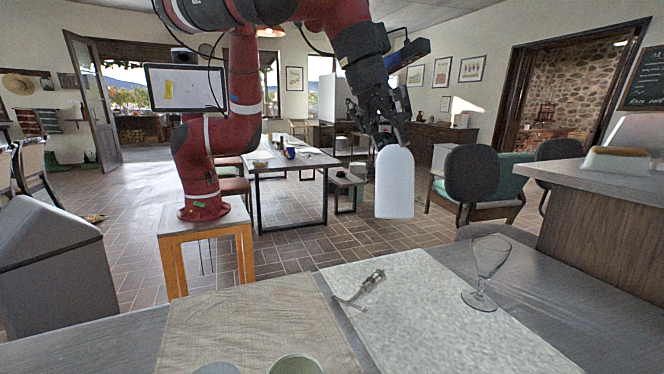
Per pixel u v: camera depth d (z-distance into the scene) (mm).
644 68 3053
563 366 492
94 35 4948
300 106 6548
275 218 3242
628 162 768
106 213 3331
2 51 4669
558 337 554
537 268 770
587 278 736
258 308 609
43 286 1383
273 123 6443
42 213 1328
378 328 556
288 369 429
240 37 771
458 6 4489
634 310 636
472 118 4993
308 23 486
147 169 5324
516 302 641
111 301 1638
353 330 556
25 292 1338
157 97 949
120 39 5074
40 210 1325
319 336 539
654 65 2995
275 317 585
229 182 3009
